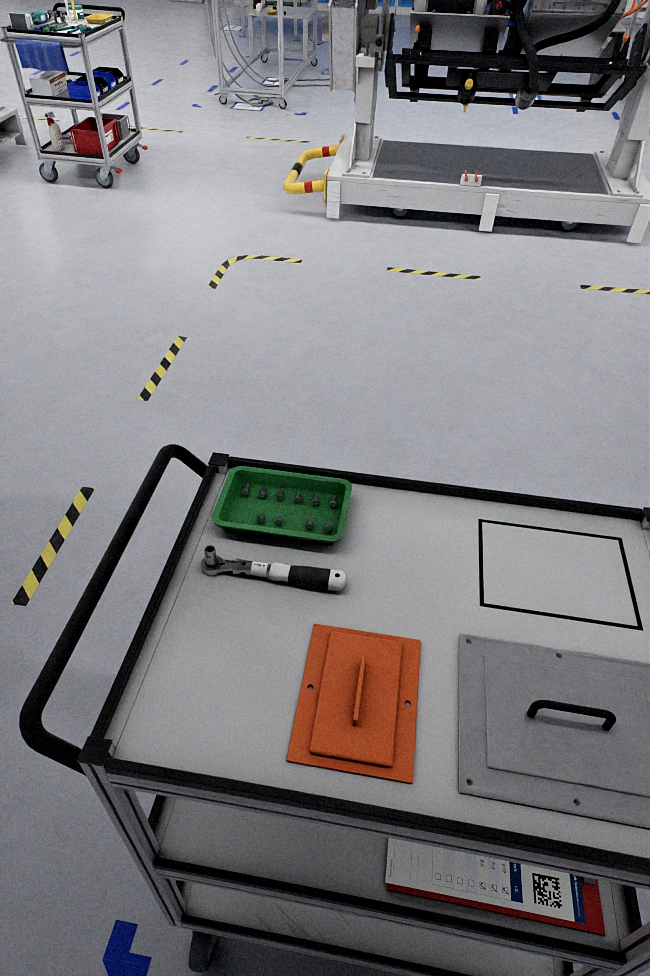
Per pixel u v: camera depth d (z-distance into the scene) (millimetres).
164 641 879
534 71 3421
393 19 3695
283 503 1069
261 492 1066
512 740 779
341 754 761
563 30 3545
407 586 954
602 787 744
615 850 707
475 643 880
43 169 4451
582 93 3860
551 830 719
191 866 991
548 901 982
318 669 849
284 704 817
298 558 988
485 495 1078
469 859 1019
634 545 1023
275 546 1004
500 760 762
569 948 930
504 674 842
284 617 910
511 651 873
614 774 754
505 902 979
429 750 779
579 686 833
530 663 855
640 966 922
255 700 820
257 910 1260
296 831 1046
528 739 781
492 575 973
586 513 1071
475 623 910
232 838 1036
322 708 802
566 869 720
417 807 733
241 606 922
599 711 772
